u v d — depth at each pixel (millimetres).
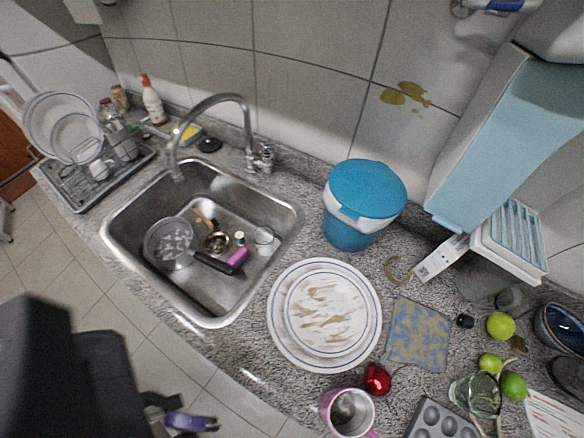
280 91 561
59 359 62
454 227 359
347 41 391
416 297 507
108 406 137
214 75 632
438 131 418
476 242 331
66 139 617
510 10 198
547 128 191
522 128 208
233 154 774
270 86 565
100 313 1246
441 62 326
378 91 433
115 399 145
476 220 334
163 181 720
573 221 341
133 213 668
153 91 732
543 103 181
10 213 1646
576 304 426
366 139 530
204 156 765
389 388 358
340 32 384
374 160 558
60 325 71
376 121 483
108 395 143
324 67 458
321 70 465
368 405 322
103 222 594
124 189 670
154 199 719
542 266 281
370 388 365
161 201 748
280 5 395
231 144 797
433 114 401
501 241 310
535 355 410
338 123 541
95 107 922
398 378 407
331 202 462
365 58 398
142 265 532
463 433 332
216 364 418
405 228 622
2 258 1386
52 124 609
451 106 369
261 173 724
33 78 649
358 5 329
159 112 791
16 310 58
